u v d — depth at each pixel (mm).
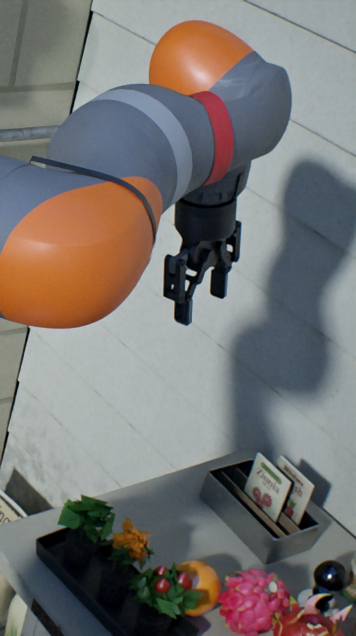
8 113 2200
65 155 1034
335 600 1566
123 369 2237
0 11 2075
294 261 1798
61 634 1447
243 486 1747
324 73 1695
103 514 1537
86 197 910
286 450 1857
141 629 1432
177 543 1640
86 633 1445
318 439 1793
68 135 1046
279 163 1801
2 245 888
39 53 2171
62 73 2226
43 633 1654
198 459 2061
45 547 1580
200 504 1733
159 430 2153
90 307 898
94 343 2314
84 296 888
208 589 1463
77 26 2189
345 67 1658
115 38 2138
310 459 1810
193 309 2026
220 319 1967
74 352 2376
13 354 2538
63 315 899
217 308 1972
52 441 2496
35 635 1676
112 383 2271
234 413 1961
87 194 914
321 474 1791
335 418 1750
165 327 2108
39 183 913
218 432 2010
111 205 913
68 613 1475
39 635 1665
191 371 2052
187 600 1397
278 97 1165
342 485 1752
